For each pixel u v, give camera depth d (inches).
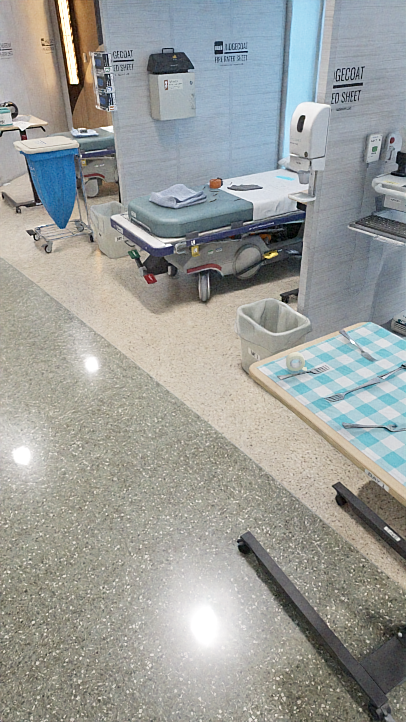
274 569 72.59
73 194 179.80
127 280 161.93
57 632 68.86
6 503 87.64
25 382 117.13
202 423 103.76
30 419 106.12
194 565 76.82
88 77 293.23
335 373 58.47
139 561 77.61
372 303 123.01
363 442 48.93
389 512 84.11
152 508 85.99
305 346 63.47
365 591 72.69
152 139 175.83
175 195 145.11
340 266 110.57
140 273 151.15
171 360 123.25
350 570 75.50
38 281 162.93
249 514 84.46
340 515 83.85
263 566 73.61
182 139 181.55
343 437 49.62
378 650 63.01
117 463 94.94
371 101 93.28
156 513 85.09
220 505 86.17
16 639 68.21
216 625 69.14
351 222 97.20
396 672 60.85
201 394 111.79
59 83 306.56
